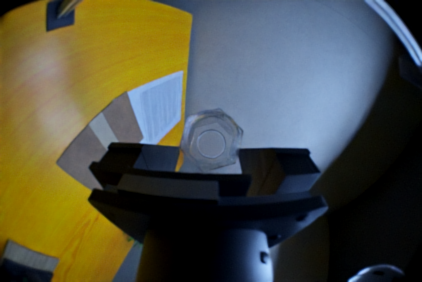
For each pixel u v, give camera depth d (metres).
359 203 0.669
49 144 0.155
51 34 0.075
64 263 0.147
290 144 0.748
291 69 0.501
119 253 0.472
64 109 0.176
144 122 0.485
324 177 0.783
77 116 0.215
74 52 0.145
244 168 0.130
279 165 0.062
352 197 0.762
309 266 0.676
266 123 0.730
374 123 0.391
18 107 0.068
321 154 0.693
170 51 0.458
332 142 0.612
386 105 0.286
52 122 0.154
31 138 0.109
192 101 0.811
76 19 0.104
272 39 0.450
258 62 0.545
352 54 0.295
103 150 0.322
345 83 0.400
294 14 0.329
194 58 0.635
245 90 0.659
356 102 0.413
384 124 0.342
